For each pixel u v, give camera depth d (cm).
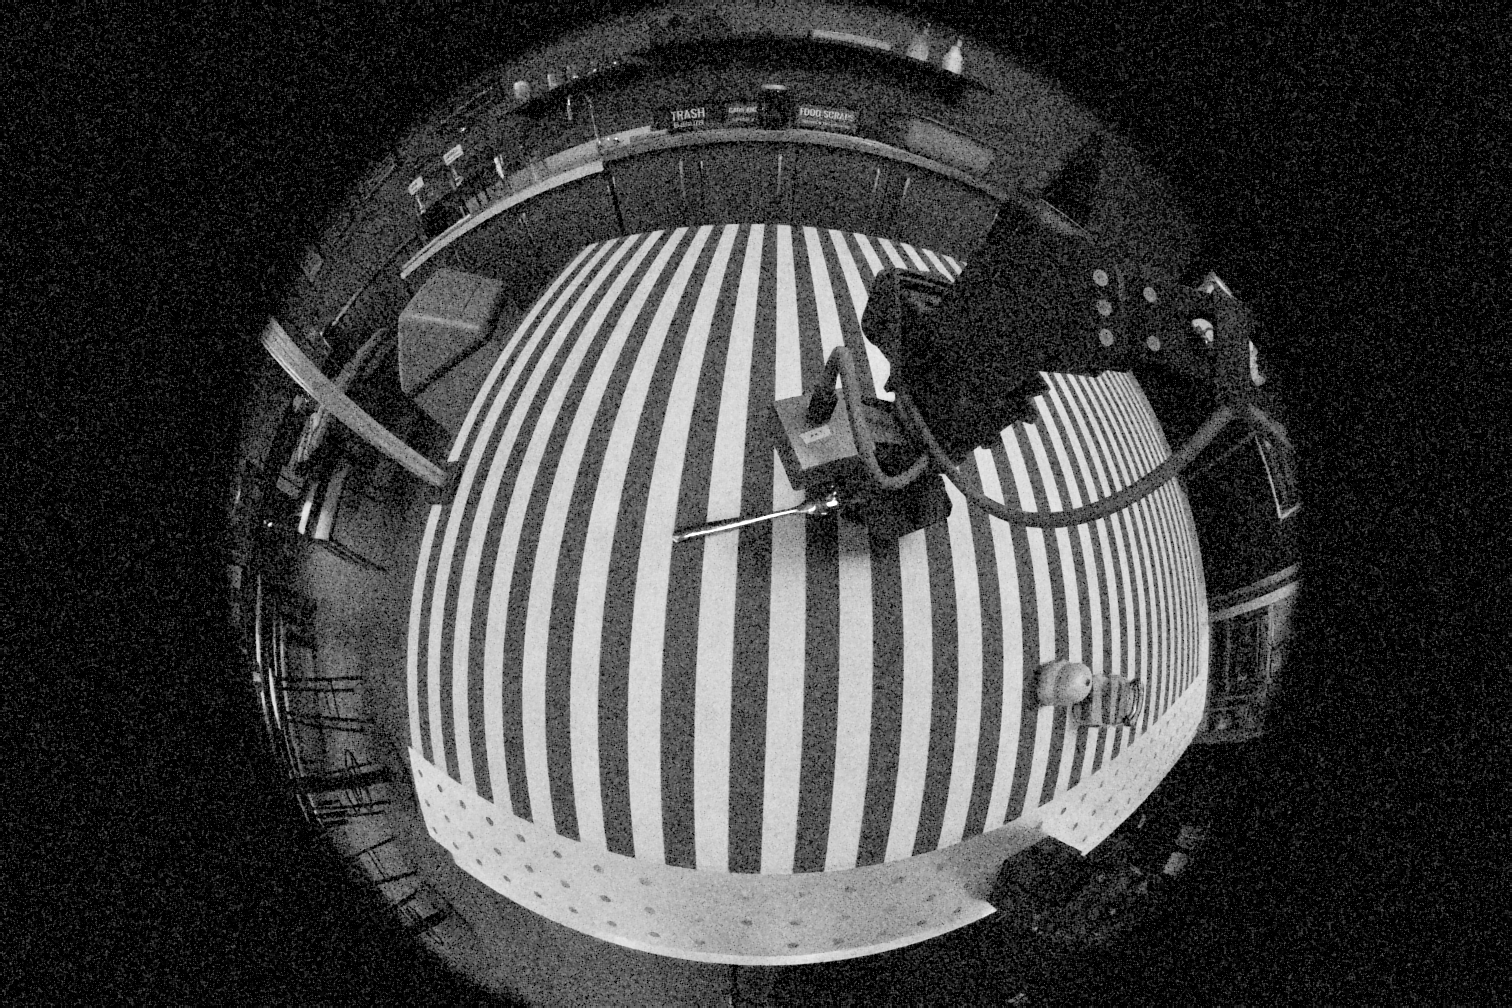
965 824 18.8
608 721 22.5
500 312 60.0
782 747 22.3
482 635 23.9
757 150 45.8
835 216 66.8
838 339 36.5
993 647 24.8
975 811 19.2
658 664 24.3
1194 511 69.5
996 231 83.3
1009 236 6.3
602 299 40.4
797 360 34.8
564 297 41.7
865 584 26.7
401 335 34.5
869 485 19.8
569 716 22.3
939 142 34.1
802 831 19.6
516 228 54.9
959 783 20.5
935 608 26.1
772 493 29.2
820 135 38.9
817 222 69.8
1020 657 24.3
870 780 21.2
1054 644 24.5
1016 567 27.3
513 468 29.9
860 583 26.7
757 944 13.9
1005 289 7.8
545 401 33.0
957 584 26.8
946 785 20.6
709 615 25.7
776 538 27.9
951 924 13.0
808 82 32.7
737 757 22.0
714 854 18.6
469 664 22.8
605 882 16.2
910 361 16.7
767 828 19.7
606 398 32.8
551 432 31.4
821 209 64.9
